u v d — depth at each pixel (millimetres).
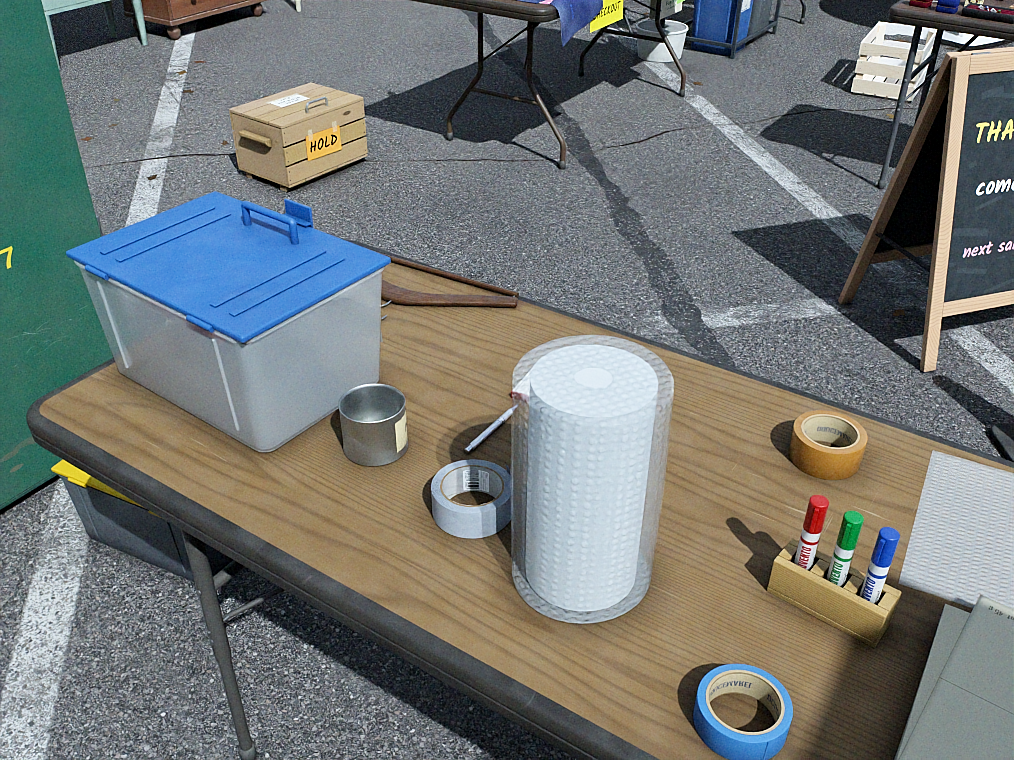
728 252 3564
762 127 4679
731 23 5576
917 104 4995
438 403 1502
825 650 1106
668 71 5423
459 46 5810
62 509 2377
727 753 983
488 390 1533
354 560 1220
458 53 5686
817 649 1107
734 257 3530
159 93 5047
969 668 1043
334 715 1890
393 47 5784
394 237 3646
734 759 984
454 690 1942
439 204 3898
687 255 3541
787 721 984
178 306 1308
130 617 2092
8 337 2189
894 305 3248
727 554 1233
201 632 2060
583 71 5326
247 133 3930
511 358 1610
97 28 6128
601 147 4436
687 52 5744
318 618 2096
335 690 1940
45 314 2251
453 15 6431
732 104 4959
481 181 4096
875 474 1367
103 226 3709
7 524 2330
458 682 1099
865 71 5035
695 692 1057
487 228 3716
